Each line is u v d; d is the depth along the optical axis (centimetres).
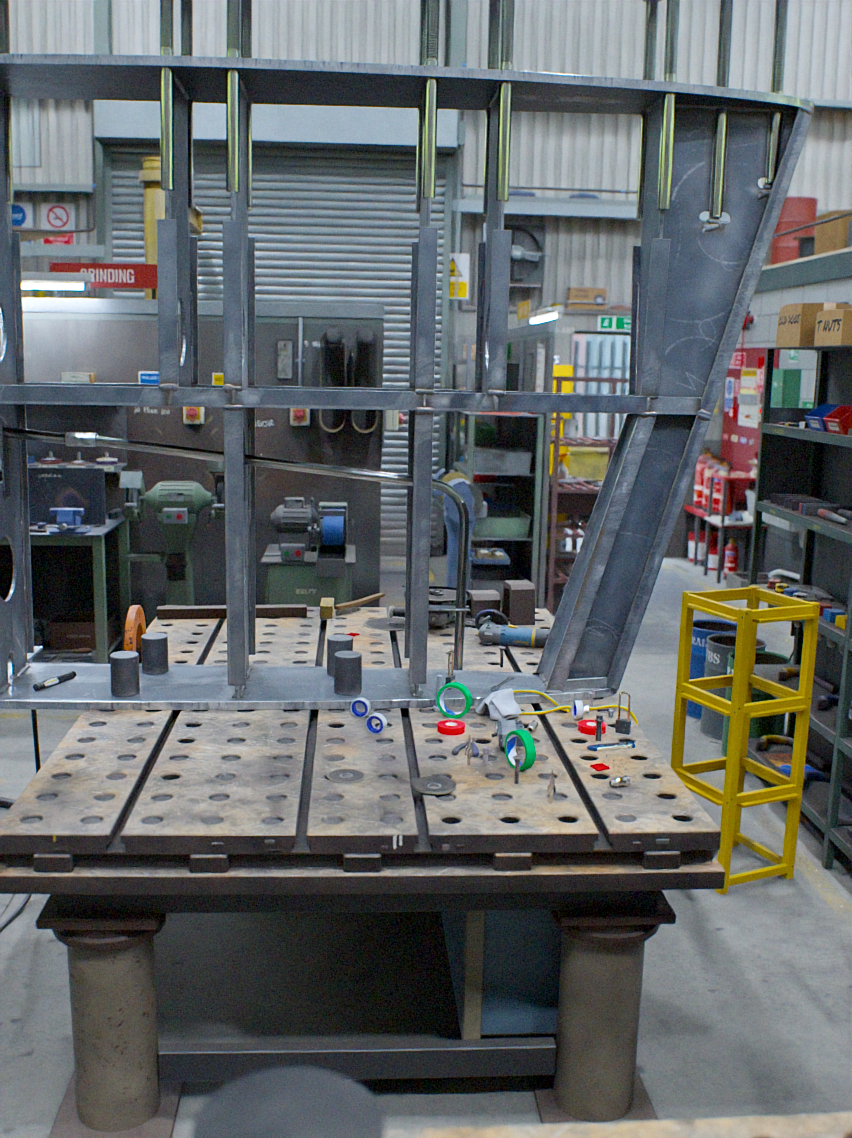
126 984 245.1
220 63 275.5
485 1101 267.3
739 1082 275.8
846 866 400.5
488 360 298.2
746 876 380.6
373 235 980.1
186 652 371.8
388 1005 307.7
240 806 242.1
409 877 230.7
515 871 233.0
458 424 856.9
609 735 294.8
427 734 292.5
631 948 251.2
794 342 432.5
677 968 329.8
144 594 626.3
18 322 320.9
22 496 329.2
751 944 344.3
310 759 282.8
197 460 614.1
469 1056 261.1
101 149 958.0
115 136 917.2
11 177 310.2
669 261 311.6
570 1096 259.8
